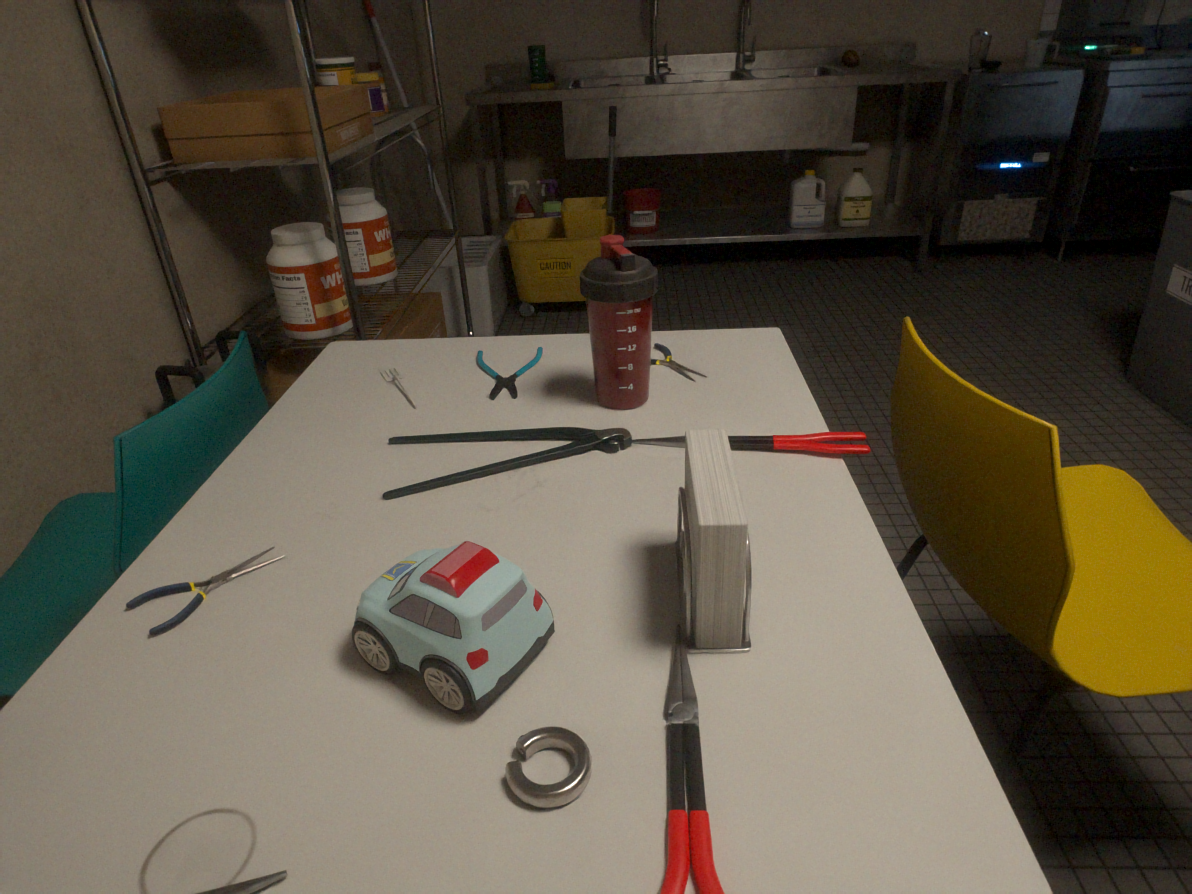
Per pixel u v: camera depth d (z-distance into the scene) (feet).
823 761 1.738
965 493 3.064
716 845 1.576
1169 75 10.852
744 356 3.759
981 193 11.987
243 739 1.873
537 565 2.409
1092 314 10.363
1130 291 11.062
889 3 12.424
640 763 1.757
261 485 2.918
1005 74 11.104
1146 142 11.200
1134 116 11.038
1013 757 3.257
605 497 2.728
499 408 3.392
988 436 2.810
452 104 13.437
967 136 11.531
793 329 10.426
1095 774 4.326
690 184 13.935
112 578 3.965
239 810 1.702
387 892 1.525
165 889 1.553
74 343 4.894
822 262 13.022
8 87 4.420
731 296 11.733
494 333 10.687
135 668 2.102
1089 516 3.953
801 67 12.643
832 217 13.045
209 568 2.480
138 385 5.515
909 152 13.517
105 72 5.129
